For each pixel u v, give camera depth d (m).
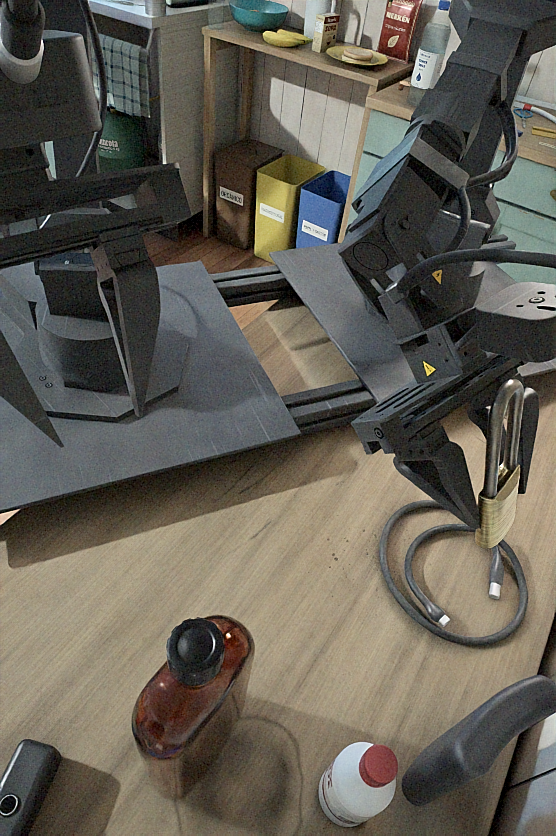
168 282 0.808
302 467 0.657
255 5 2.125
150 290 0.258
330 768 0.400
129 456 0.583
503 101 0.433
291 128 2.443
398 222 0.351
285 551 0.578
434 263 0.290
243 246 2.598
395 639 0.526
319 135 2.390
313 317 0.865
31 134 0.157
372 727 0.471
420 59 1.627
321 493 0.634
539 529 0.632
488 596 0.567
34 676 0.470
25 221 2.388
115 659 0.487
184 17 2.006
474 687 0.502
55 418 0.608
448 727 0.477
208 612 0.525
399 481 0.658
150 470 0.574
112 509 0.590
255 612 0.529
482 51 0.428
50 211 0.274
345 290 0.843
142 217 0.258
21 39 0.128
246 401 0.657
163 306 0.767
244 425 0.631
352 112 2.253
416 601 0.555
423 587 0.566
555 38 0.449
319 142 2.409
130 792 0.421
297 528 0.599
